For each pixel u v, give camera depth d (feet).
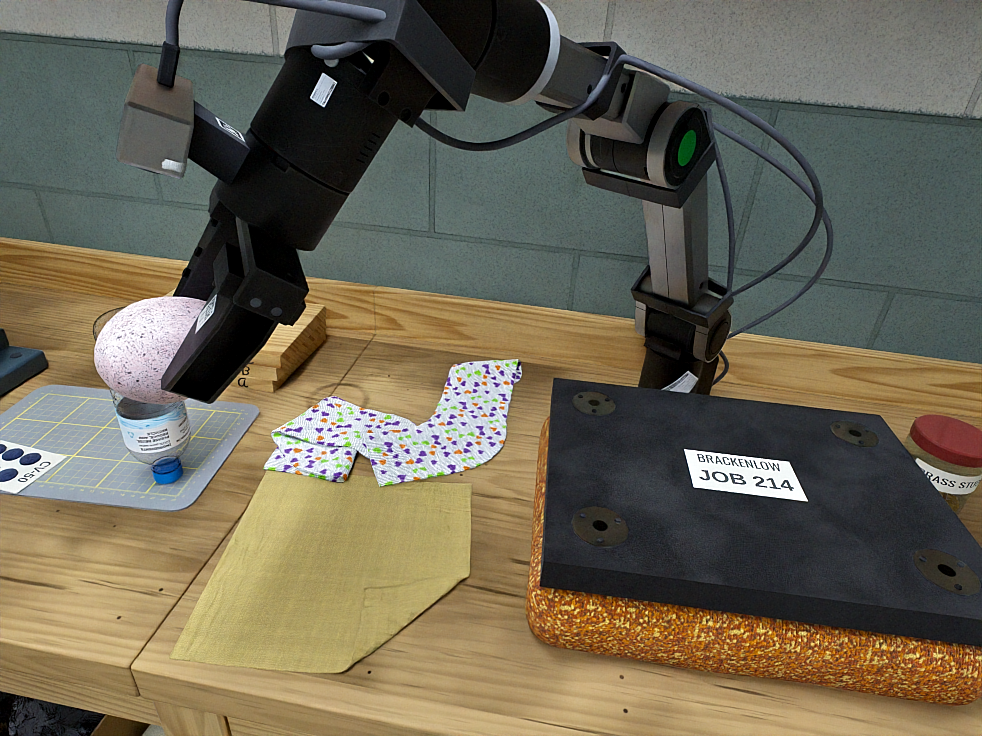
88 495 1.914
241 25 2.498
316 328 2.758
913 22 2.134
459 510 1.969
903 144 2.320
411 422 2.354
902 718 1.470
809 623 1.404
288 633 1.554
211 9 2.487
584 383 2.048
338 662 1.491
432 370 2.717
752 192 2.490
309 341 2.702
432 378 2.659
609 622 1.429
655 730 1.406
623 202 2.593
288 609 1.614
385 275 2.942
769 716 1.453
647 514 1.527
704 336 2.183
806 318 2.708
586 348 2.824
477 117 2.523
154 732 3.254
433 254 2.849
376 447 2.185
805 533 1.506
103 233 3.085
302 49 0.928
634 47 2.309
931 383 2.636
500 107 2.489
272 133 0.949
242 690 1.426
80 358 2.611
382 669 1.490
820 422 1.939
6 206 3.101
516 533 1.906
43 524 1.812
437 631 1.590
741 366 2.742
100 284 3.096
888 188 2.401
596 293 2.811
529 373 2.751
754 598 1.360
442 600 1.674
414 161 2.653
